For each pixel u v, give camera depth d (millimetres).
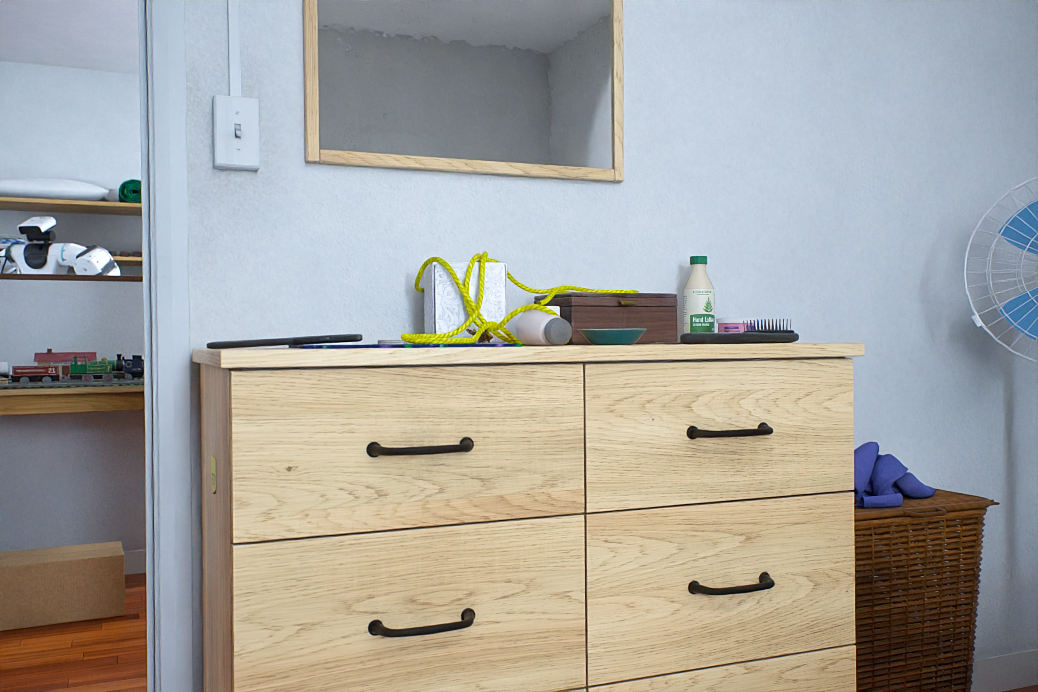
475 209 1798
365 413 1252
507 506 1330
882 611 1762
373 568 1257
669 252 1961
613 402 1393
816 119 2101
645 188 1938
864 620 1745
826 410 1541
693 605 1447
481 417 1314
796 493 1519
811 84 2096
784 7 2067
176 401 1584
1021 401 2343
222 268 1624
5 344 3400
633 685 1408
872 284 2164
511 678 1333
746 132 2031
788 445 1513
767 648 1499
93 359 3304
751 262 2038
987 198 2296
